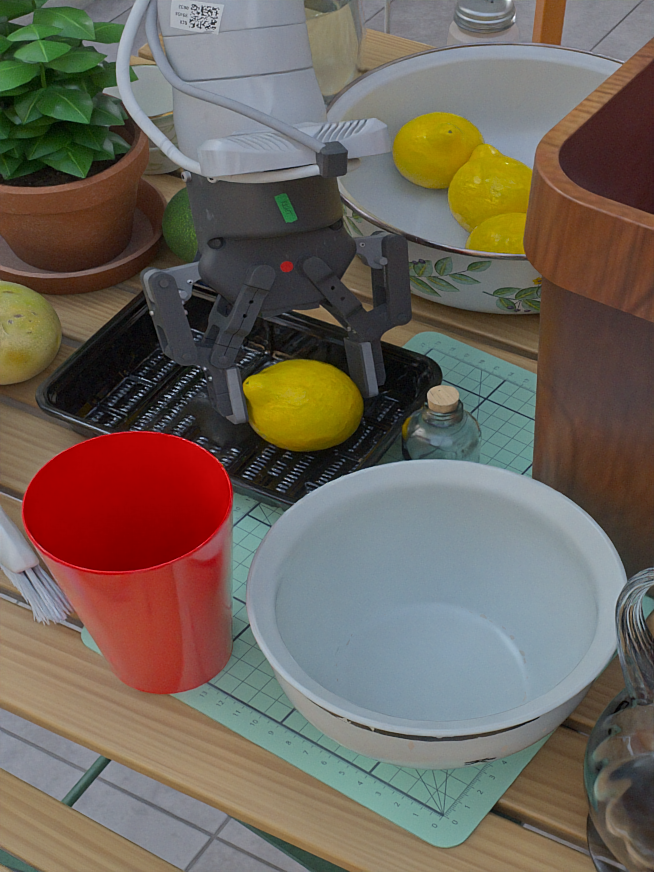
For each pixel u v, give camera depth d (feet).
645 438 2.094
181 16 2.351
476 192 3.035
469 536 2.370
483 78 3.280
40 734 4.729
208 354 2.542
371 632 2.400
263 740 2.295
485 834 2.194
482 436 2.754
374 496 2.250
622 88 1.903
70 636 2.435
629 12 7.857
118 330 2.802
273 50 2.367
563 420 2.171
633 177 2.137
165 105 3.345
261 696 2.351
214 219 2.451
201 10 2.333
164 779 2.265
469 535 2.369
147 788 4.599
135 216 3.184
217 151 2.245
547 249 1.841
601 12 7.846
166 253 3.126
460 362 2.893
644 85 1.983
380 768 2.262
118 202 2.915
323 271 2.543
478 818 2.205
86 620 2.140
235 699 2.346
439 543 2.389
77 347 2.962
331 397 2.581
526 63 3.248
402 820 2.202
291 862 4.431
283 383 2.571
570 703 2.057
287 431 2.576
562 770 2.271
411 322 2.982
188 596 2.055
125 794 4.584
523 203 3.040
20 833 3.049
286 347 2.870
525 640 2.373
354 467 2.691
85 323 2.970
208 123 2.389
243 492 2.607
